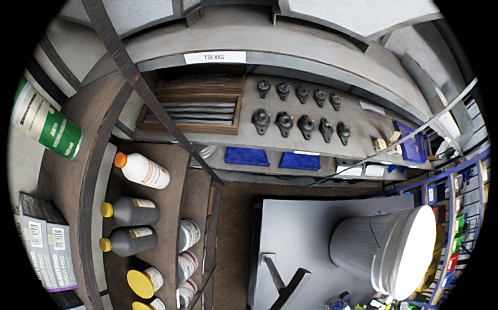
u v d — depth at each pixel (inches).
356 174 36.39
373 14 4.40
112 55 4.66
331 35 9.89
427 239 6.04
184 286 22.07
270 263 17.44
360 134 23.16
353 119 24.32
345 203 23.01
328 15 6.94
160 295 12.83
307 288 17.56
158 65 8.32
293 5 6.93
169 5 6.40
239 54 7.78
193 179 35.30
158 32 9.77
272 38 8.26
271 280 18.42
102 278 11.07
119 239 9.66
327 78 25.95
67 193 3.92
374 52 10.27
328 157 38.27
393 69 9.47
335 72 7.99
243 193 55.99
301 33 9.11
